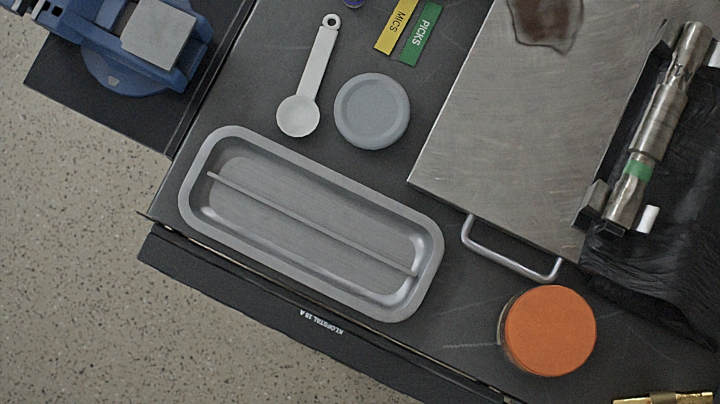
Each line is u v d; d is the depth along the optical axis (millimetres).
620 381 915
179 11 897
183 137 950
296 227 934
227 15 965
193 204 926
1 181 1828
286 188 939
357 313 924
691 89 908
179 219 937
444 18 964
